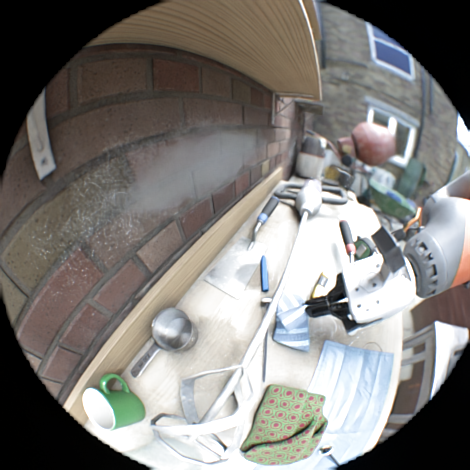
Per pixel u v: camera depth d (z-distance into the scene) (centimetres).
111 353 12.7
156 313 22.7
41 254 5.5
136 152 14.7
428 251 8.2
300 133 121.1
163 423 8.4
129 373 14.7
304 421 8.7
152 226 22.2
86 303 12.3
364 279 15.8
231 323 25.8
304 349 19.6
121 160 13.5
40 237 5.3
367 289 14.3
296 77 22.2
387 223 173.9
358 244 34.7
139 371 13.1
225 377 17.8
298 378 16.9
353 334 21.1
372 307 12.2
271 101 43.3
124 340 15.7
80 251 11.2
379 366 13.5
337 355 18.6
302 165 109.8
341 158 132.0
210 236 33.2
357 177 203.7
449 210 5.8
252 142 43.0
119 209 15.9
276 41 8.1
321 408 10.3
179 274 26.8
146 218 20.6
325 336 22.3
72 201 8.9
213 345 22.4
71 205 8.9
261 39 8.0
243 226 48.2
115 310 17.3
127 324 16.8
